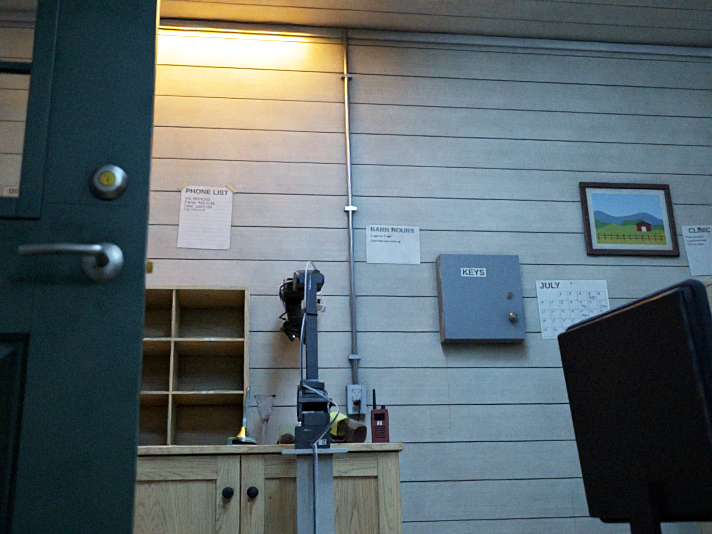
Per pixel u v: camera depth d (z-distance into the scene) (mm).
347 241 3278
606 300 3349
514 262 3264
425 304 3242
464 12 3477
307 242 3254
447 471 3058
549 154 3522
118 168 1392
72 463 1249
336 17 3485
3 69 1438
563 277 3357
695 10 3511
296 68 3481
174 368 2827
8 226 1341
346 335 3161
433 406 3123
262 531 2463
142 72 1464
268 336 3119
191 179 3267
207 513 2465
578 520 3067
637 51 3730
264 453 2551
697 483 1461
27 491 1226
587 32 3646
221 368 3031
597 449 1723
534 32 3635
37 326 1301
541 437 3144
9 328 1293
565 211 3448
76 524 1224
